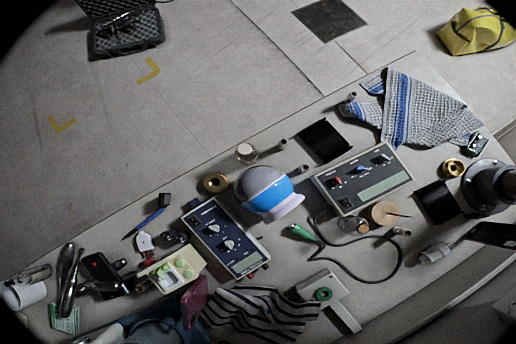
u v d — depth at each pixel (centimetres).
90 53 157.4
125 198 148.4
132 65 156.4
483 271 50.0
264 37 158.4
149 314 52.3
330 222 58.9
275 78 155.8
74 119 152.8
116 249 58.0
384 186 54.7
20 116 153.1
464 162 60.4
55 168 149.9
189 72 156.0
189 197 59.2
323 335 56.4
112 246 58.0
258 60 156.9
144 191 148.9
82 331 55.9
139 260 57.8
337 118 61.2
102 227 58.4
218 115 153.4
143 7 150.0
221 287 57.3
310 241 58.4
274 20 159.9
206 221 54.7
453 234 58.7
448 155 60.5
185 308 41.8
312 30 159.0
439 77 62.5
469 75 157.3
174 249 58.1
